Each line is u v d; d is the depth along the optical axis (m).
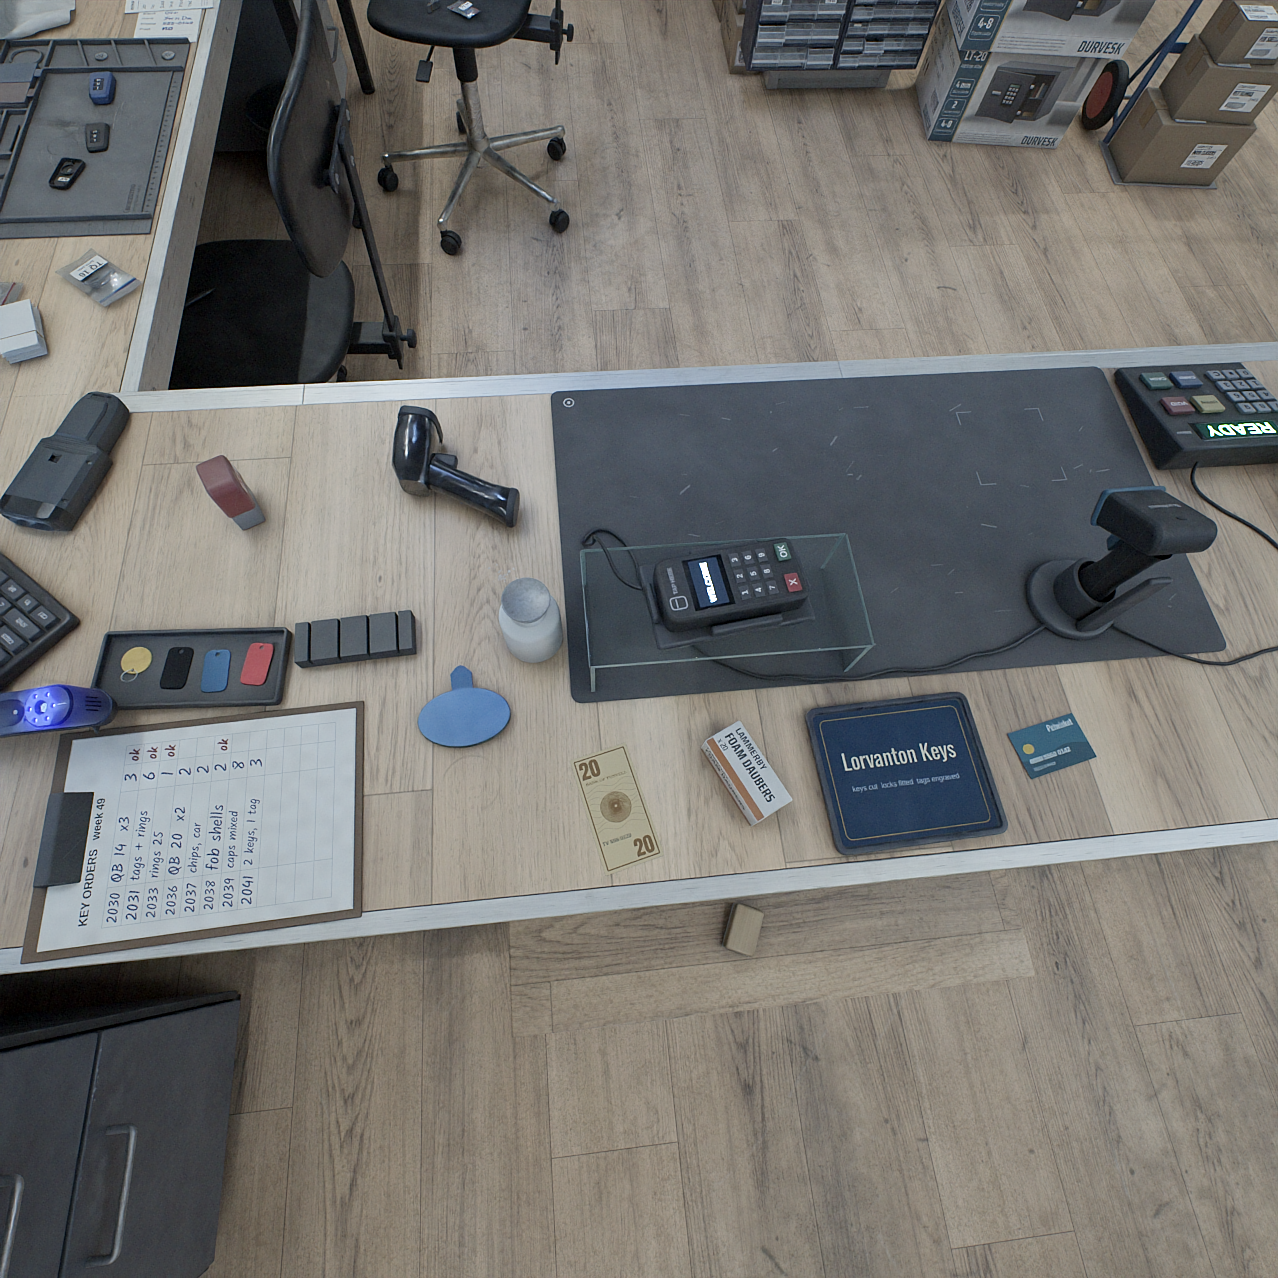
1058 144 2.477
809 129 2.447
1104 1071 1.371
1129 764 0.757
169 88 1.110
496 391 0.913
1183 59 2.201
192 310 1.354
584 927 0.925
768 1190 1.274
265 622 0.776
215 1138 1.133
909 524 0.860
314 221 1.024
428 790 0.714
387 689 0.753
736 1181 1.277
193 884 0.665
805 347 2.058
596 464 0.873
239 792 0.700
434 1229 1.230
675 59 2.567
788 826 0.716
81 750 0.708
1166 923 1.483
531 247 2.165
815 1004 1.394
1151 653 0.807
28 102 1.072
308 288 1.388
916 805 0.724
